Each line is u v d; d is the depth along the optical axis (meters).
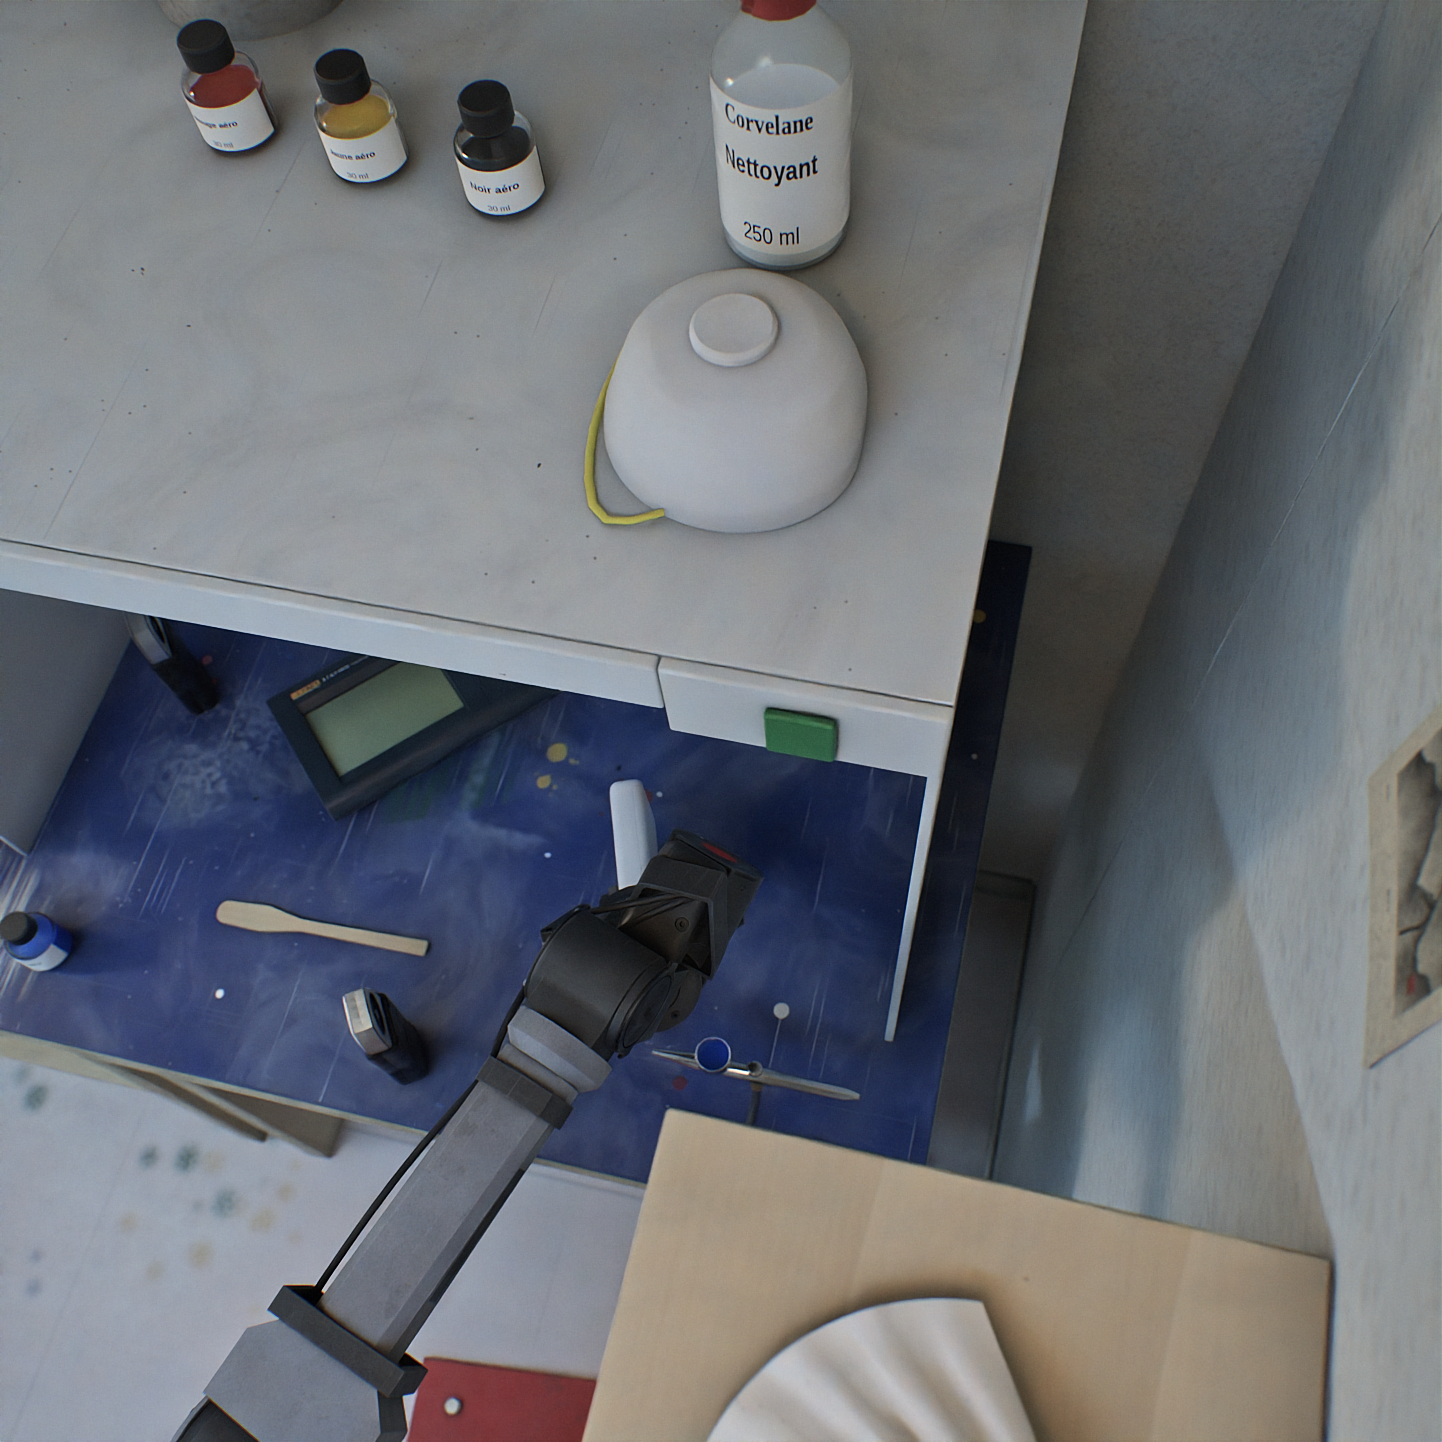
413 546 0.613
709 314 0.577
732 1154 0.477
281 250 0.697
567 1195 1.850
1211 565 0.962
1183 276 0.932
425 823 1.155
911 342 0.645
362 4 0.775
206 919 1.131
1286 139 0.824
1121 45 0.795
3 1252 1.867
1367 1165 0.441
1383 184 0.668
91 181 0.728
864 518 0.604
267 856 1.151
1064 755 1.577
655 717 1.184
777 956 1.085
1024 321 0.646
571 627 0.590
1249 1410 0.433
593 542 0.608
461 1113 0.694
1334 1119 0.481
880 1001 1.064
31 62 0.773
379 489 0.628
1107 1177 0.916
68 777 1.196
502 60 0.748
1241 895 0.685
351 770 1.129
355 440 0.641
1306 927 0.560
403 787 1.171
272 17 0.759
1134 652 1.312
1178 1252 0.454
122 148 0.737
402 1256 0.663
